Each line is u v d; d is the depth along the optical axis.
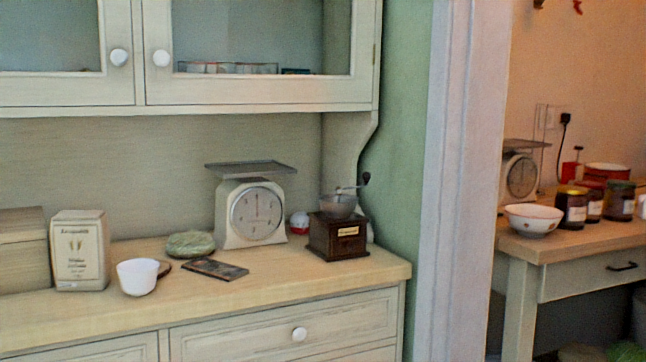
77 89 1.138
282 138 1.674
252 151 1.639
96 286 1.169
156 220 1.549
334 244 1.381
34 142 1.378
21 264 1.149
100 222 1.150
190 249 1.366
